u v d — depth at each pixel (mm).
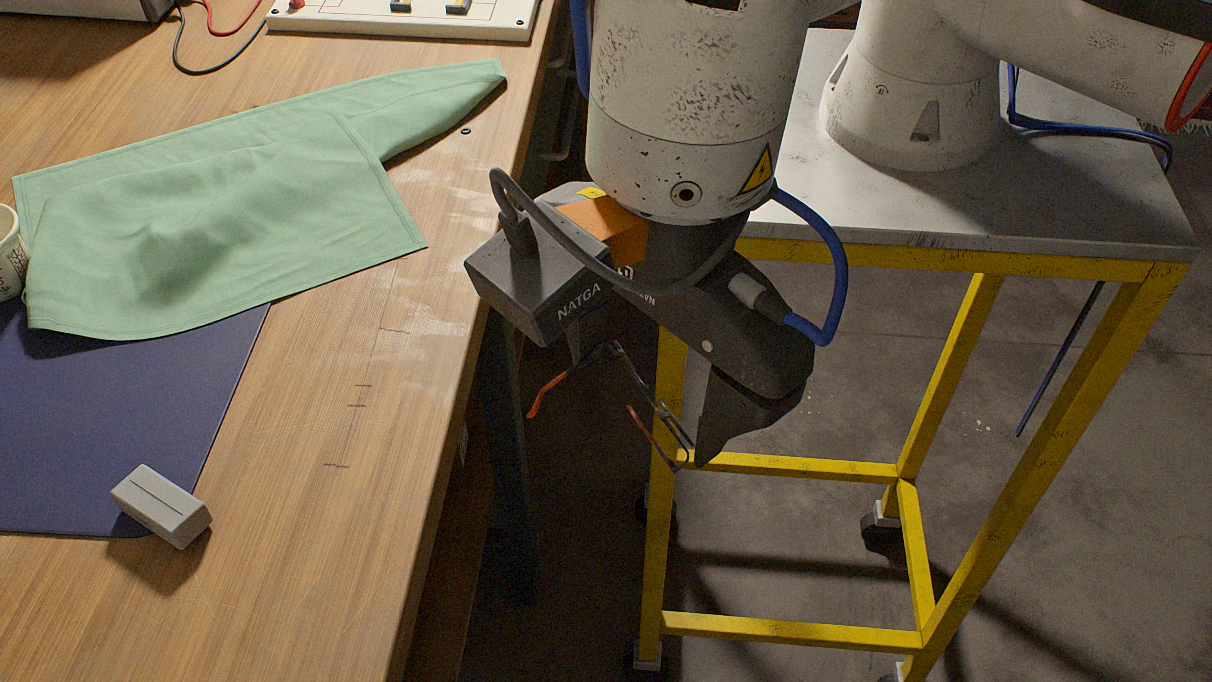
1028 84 847
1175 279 723
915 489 1401
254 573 544
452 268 717
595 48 343
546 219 326
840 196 739
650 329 1898
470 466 1435
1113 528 1587
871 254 733
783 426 1733
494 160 809
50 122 846
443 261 722
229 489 583
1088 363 815
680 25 307
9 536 560
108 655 511
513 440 1152
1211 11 546
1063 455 899
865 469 1425
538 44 937
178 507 548
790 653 1439
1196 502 1622
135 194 762
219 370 645
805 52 883
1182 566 1539
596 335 504
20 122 846
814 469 1425
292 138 828
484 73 899
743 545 1565
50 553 552
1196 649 1444
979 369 1826
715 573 1531
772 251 740
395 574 543
